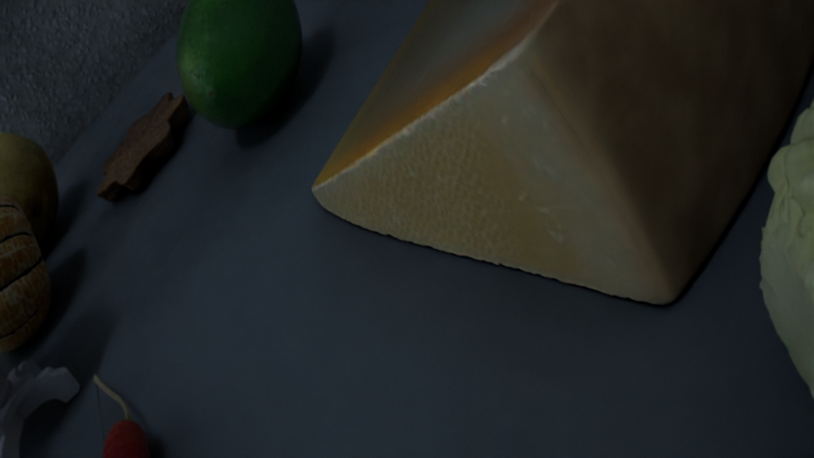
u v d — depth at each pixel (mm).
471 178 165
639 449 131
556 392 150
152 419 231
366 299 205
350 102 286
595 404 143
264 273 245
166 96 400
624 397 140
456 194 174
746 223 147
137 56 560
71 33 535
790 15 153
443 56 187
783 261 91
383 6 327
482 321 175
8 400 265
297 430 188
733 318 136
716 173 144
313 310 217
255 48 290
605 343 151
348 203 223
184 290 272
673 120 138
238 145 325
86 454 242
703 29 140
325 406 188
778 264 93
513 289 176
